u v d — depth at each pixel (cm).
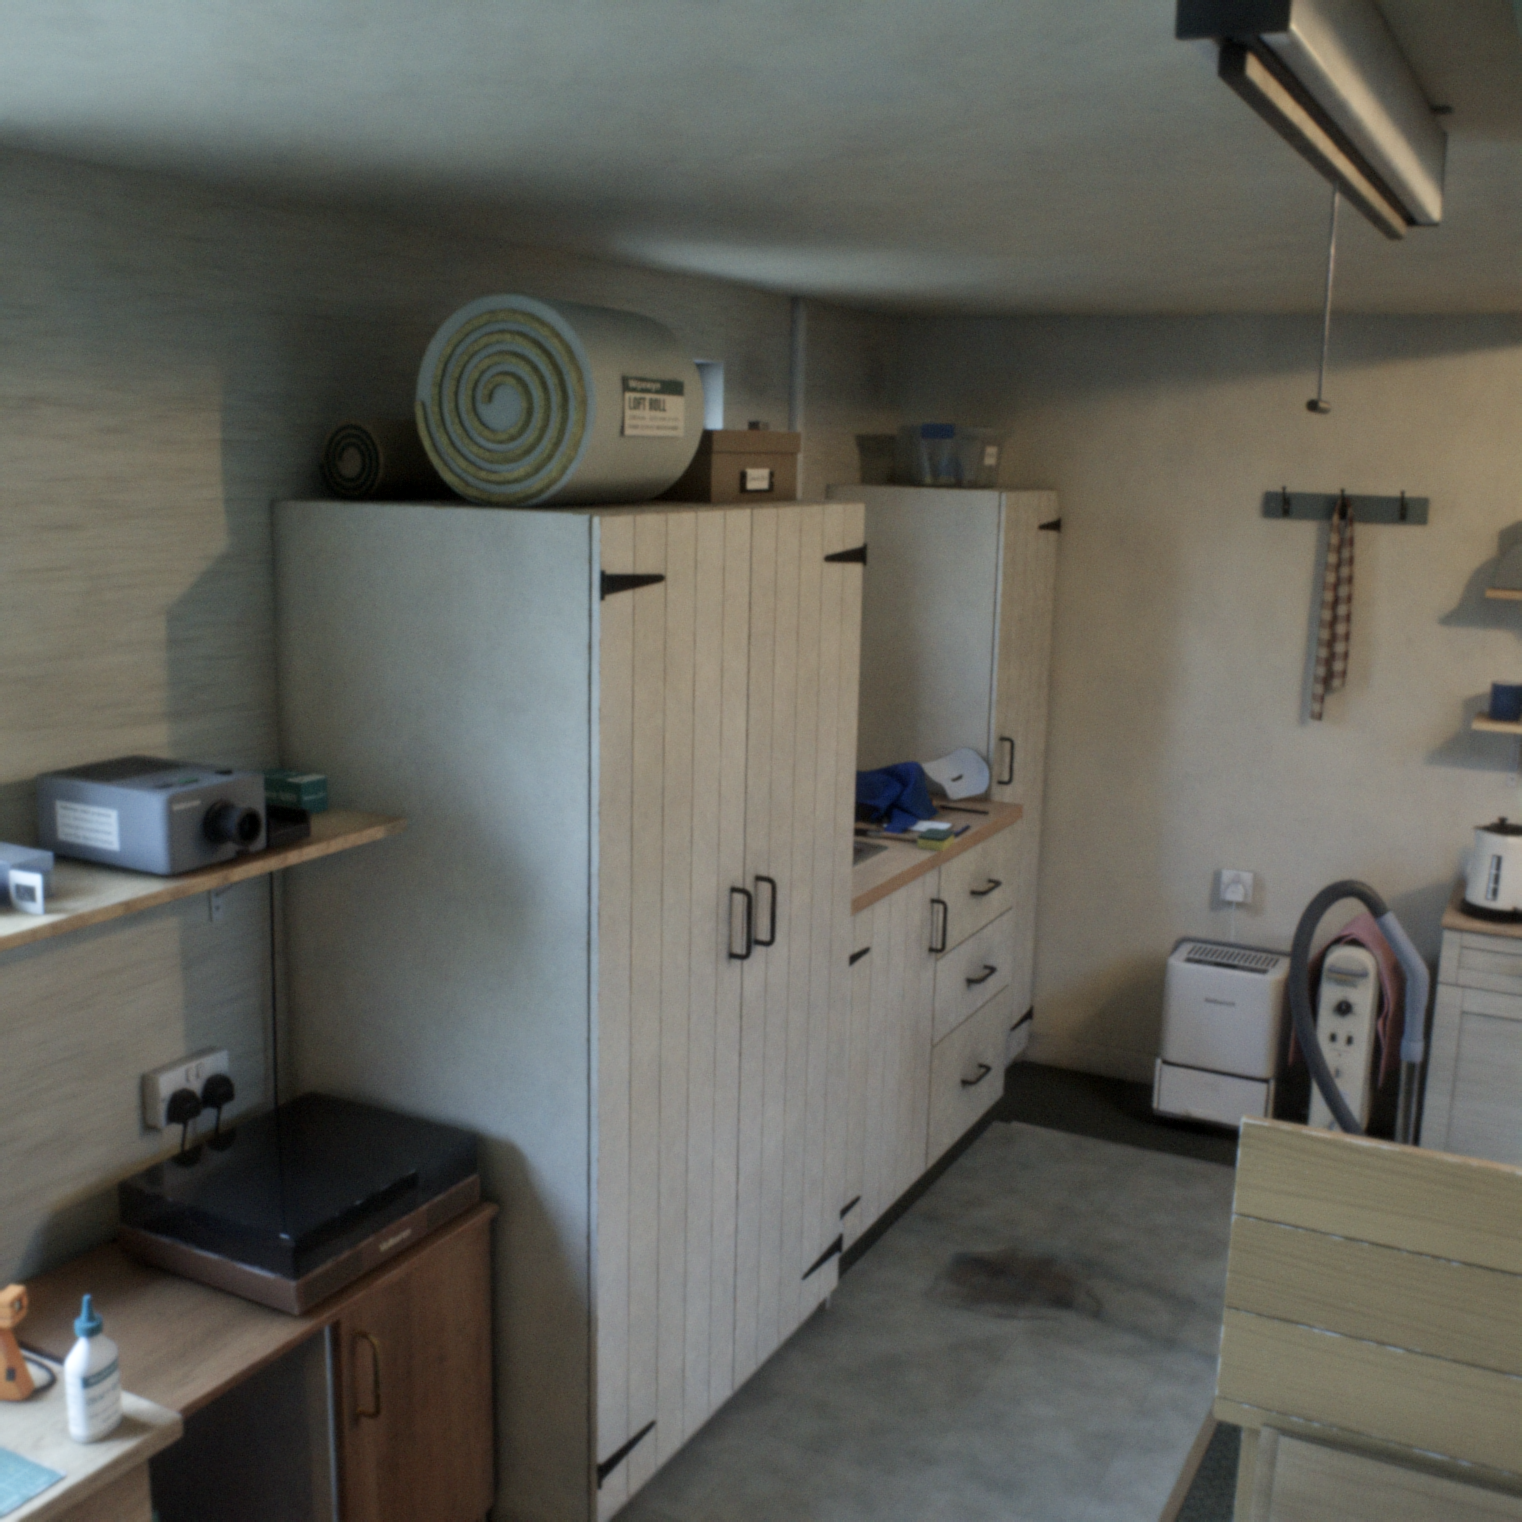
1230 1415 191.3
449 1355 260.0
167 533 250.4
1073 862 489.1
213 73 172.7
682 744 269.4
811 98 180.4
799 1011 321.7
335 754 271.1
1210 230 277.8
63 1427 181.6
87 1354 177.9
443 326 256.2
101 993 248.5
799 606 302.3
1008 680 449.0
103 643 241.9
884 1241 387.4
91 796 222.4
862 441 472.5
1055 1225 397.1
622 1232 269.1
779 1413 316.8
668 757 265.8
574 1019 257.1
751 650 287.4
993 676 441.0
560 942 256.0
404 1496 253.2
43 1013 239.3
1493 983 396.5
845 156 216.4
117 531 241.9
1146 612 467.4
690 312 380.3
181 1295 234.2
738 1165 305.0
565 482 252.0
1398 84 148.7
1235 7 104.7
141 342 241.9
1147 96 174.4
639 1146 271.1
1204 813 468.8
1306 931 311.2
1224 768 464.2
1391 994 418.6
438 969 268.2
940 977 401.9
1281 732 455.4
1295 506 442.4
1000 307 442.0
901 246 312.8
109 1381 180.1
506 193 255.9
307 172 238.2
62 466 232.0
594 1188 261.0
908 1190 415.1
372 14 147.5
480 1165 270.8
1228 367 446.4
